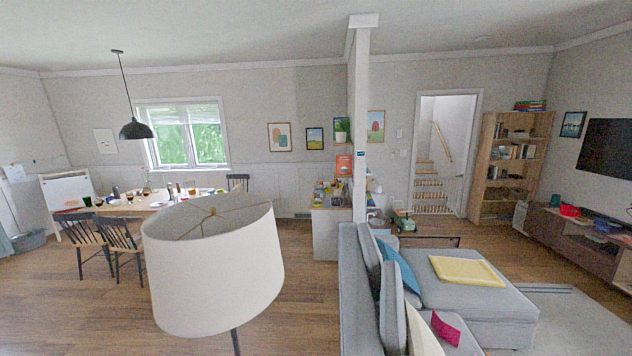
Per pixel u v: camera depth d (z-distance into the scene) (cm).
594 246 249.7
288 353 180.9
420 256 224.6
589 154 276.3
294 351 182.3
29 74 368.8
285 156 393.6
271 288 64.2
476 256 222.7
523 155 345.1
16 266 306.9
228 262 53.6
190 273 51.4
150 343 193.3
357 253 180.8
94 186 435.2
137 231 392.5
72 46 260.2
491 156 350.7
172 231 73.3
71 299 245.3
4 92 343.0
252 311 59.1
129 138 288.6
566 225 271.7
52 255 329.5
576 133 294.7
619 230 236.5
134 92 381.3
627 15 227.0
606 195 265.1
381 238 231.6
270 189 412.2
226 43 264.9
